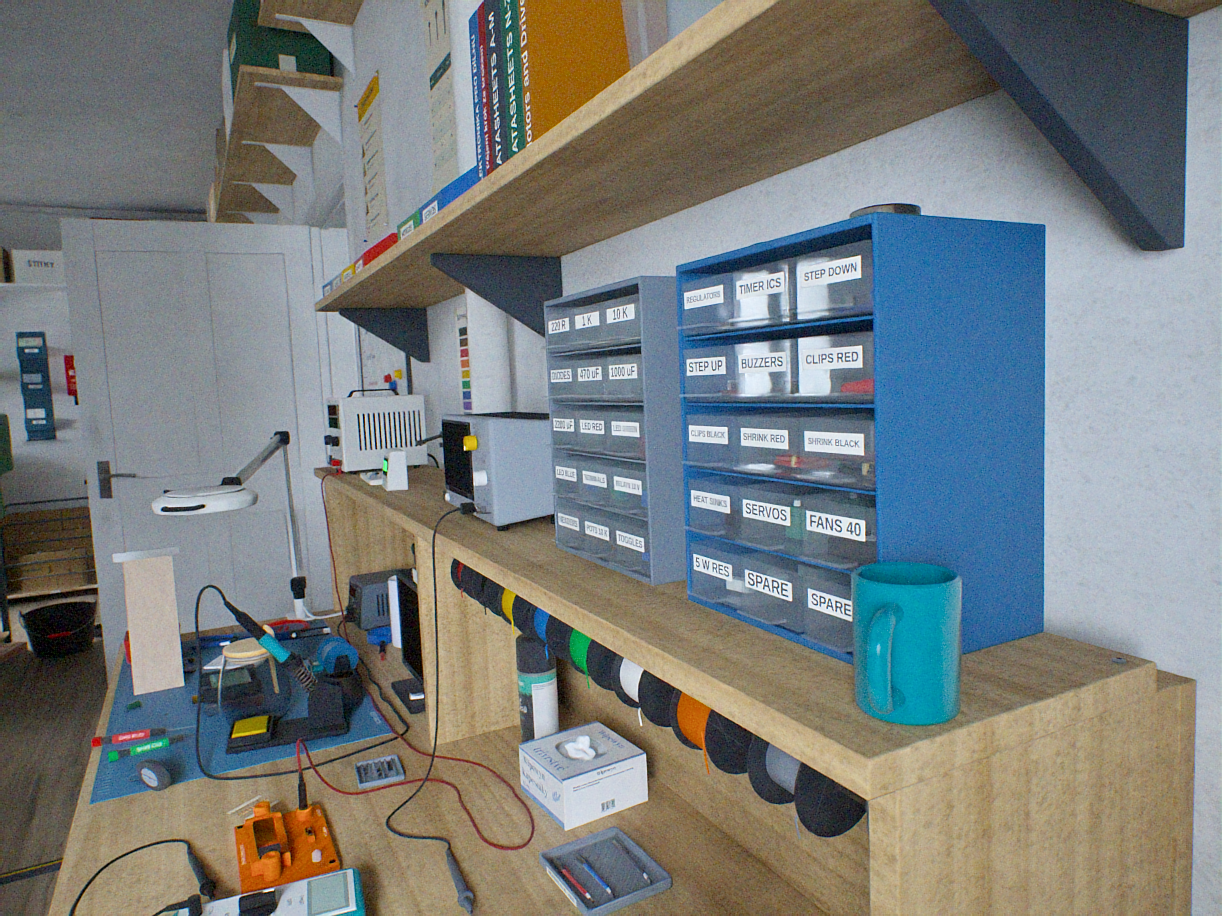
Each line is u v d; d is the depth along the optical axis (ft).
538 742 3.482
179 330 10.836
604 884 2.763
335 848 3.106
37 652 13.842
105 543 10.632
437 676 3.363
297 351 11.374
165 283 10.736
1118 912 1.556
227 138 11.015
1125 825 1.549
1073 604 1.851
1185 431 1.614
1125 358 1.705
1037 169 1.842
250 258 11.107
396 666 5.123
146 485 10.770
